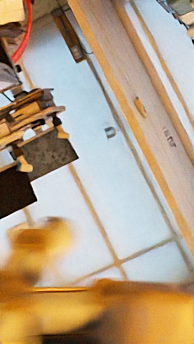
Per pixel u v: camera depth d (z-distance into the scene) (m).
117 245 6.372
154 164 4.365
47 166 5.461
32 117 5.024
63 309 0.246
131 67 5.300
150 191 6.242
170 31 6.018
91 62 6.202
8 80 1.760
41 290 0.250
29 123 5.126
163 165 4.580
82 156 6.335
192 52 6.002
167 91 6.093
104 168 6.306
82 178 6.361
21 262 0.279
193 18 5.113
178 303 0.158
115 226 6.353
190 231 4.390
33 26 6.267
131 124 4.364
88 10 4.633
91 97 6.246
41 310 0.245
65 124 6.330
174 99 6.089
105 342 0.245
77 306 0.248
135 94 4.840
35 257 0.285
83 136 6.309
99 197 6.350
